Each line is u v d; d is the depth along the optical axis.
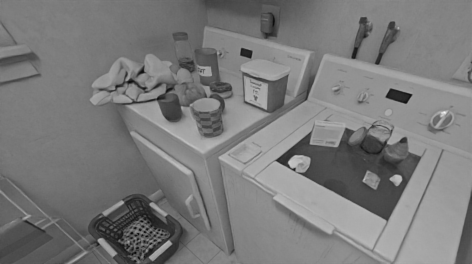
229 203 0.849
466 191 0.584
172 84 0.952
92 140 1.122
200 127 0.696
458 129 0.672
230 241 1.260
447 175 0.626
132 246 1.342
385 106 0.765
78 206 1.251
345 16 0.823
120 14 0.941
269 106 0.819
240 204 0.783
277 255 0.856
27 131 0.911
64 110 0.969
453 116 0.653
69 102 0.967
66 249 1.330
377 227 0.497
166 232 1.490
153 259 1.151
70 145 1.058
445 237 0.487
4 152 0.891
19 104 0.851
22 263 1.180
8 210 1.006
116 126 1.177
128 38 1.009
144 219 1.479
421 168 0.638
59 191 1.130
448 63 0.721
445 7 0.652
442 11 0.661
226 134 0.741
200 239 1.487
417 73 0.789
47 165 1.029
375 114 0.791
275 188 0.572
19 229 0.761
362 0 0.764
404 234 0.486
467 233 0.626
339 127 0.645
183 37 0.979
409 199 0.556
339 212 0.523
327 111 0.864
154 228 1.515
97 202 1.329
